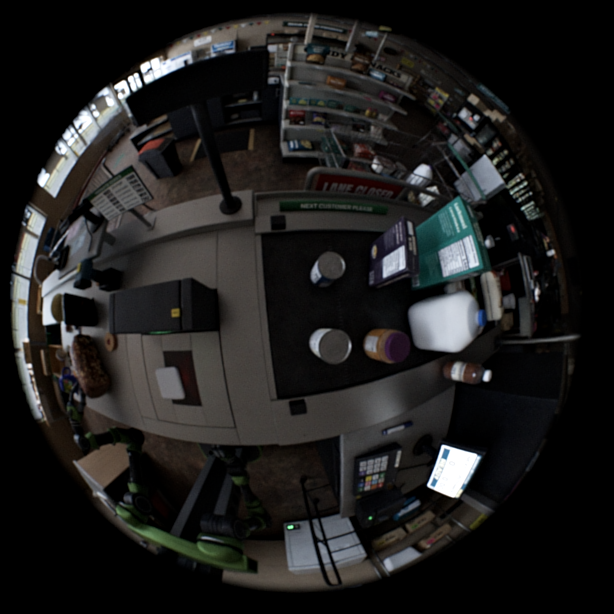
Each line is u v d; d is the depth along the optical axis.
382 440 0.454
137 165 1.376
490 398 0.322
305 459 1.187
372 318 0.502
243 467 0.542
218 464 0.718
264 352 0.459
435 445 0.466
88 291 0.398
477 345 0.535
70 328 0.351
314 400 0.443
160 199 1.349
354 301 0.502
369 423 0.448
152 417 0.385
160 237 0.435
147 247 0.457
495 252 1.589
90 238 0.279
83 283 0.247
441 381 0.491
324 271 0.402
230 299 0.468
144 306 0.298
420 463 0.448
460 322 0.313
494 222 1.442
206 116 0.163
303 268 0.499
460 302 0.322
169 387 0.403
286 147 1.410
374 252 0.492
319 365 0.469
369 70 0.430
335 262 0.407
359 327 0.494
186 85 0.077
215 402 0.424
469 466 0.178
